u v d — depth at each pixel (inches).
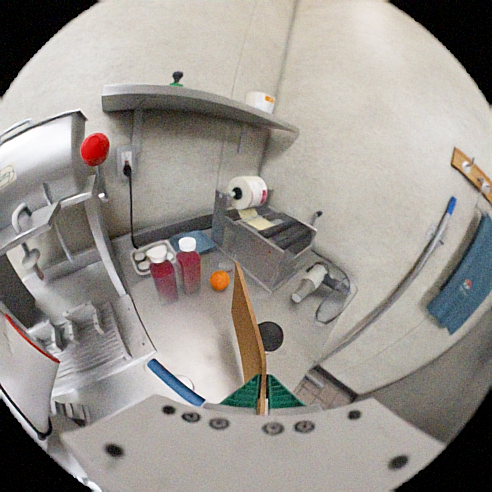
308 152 25.31
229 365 12.09
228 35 10.22
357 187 21.42
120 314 12.72
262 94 16.69
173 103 12.04
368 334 25.67
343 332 30.53
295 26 10.70
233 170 29.59
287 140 27.17
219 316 16.09
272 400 2.92
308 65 16.20
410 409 8.26
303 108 21.95
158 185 21.12
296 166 28.12
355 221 23.54
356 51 8.57
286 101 23.36
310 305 19.14
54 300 9.95
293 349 14.12
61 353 6.45
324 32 8.86
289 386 10.91
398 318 20.10
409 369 17.04
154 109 13.92
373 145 16.73
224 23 7.94
